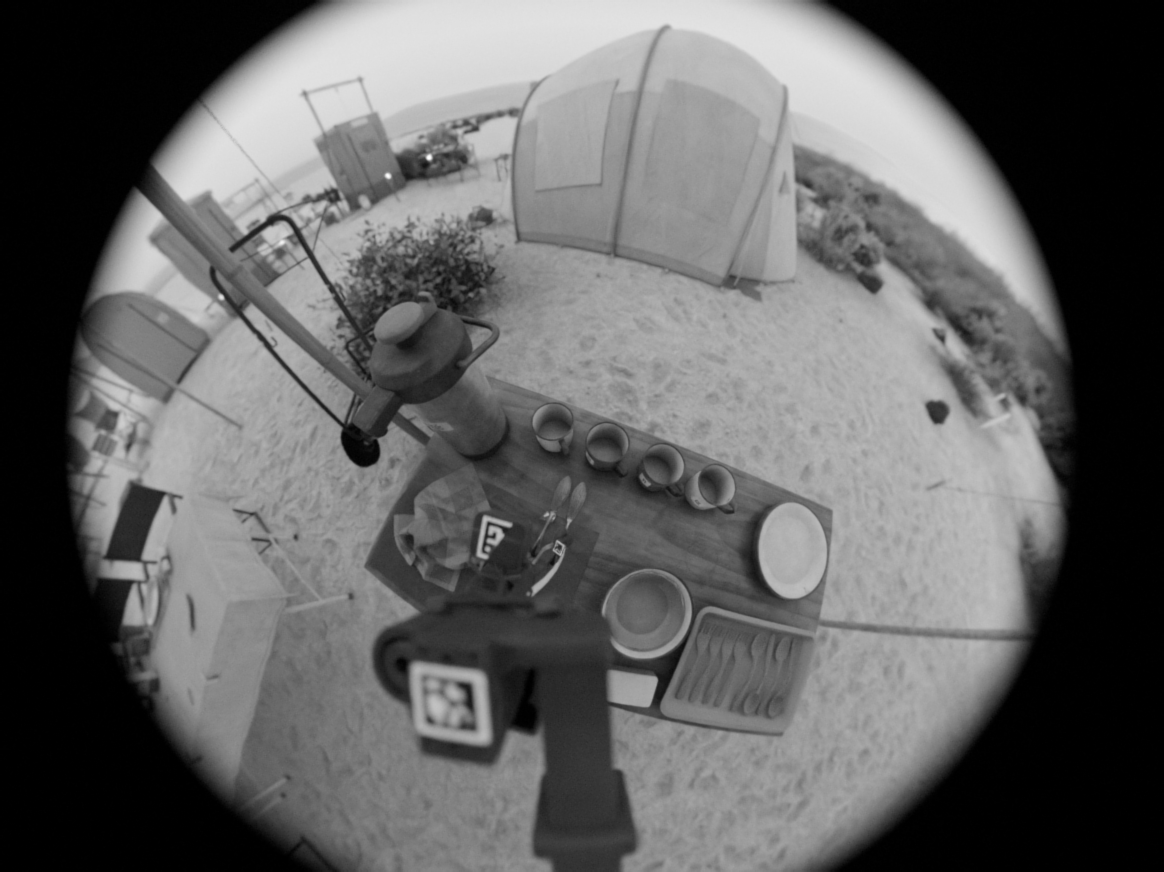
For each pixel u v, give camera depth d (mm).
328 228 3693
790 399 1466
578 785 57
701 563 470
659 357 1592
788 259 1905
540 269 2037
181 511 469
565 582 464
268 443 1395
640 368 1554
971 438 1288
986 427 1343
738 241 1532
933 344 1956
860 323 1920
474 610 120
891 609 839
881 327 1942
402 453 1348
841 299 2091
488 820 535
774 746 643
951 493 1078
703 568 465
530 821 546
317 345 568
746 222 1387
